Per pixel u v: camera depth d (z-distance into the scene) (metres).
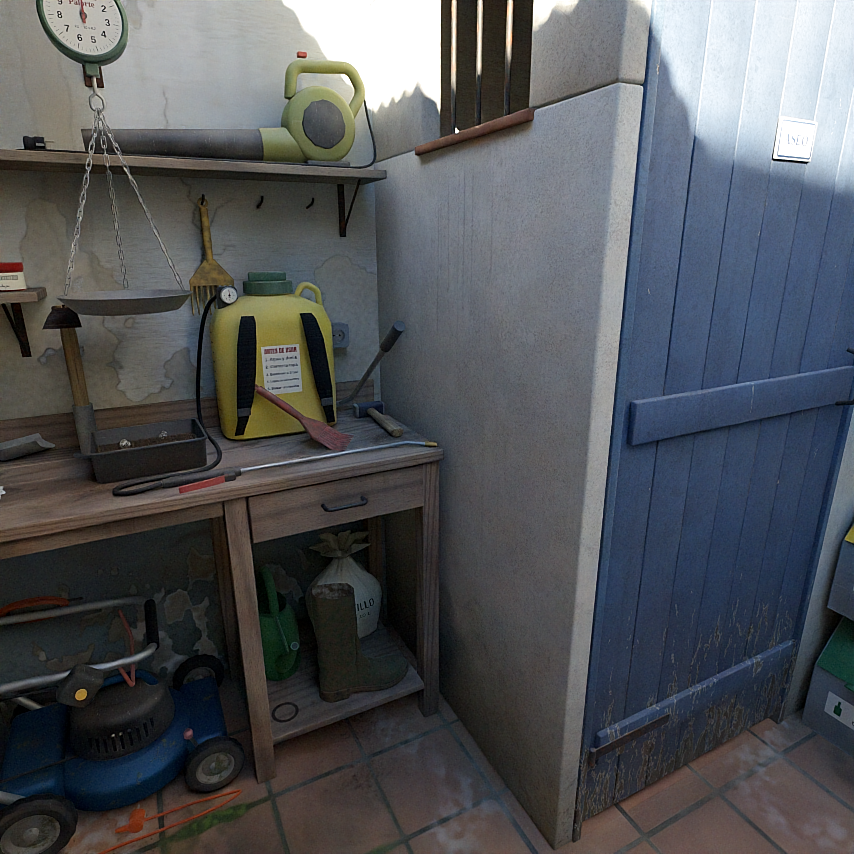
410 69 1.436
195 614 1.844
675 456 1.175
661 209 0.984
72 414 1.504
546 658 1.264
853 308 1.324
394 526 1.987
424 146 1.403
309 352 1.530
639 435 1.085
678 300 1.059
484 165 1.211
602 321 0.981
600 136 0.917
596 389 1.017
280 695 1.655
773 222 1.121
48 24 1.097
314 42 1.563
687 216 1.014
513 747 1.454
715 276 1.087
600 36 0.889
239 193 1.578
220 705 1.650
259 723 1.475
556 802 1.311
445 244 1.403
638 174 0.929
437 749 1.631
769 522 1.407
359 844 1.372
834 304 1.286
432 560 1.589
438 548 1.588
